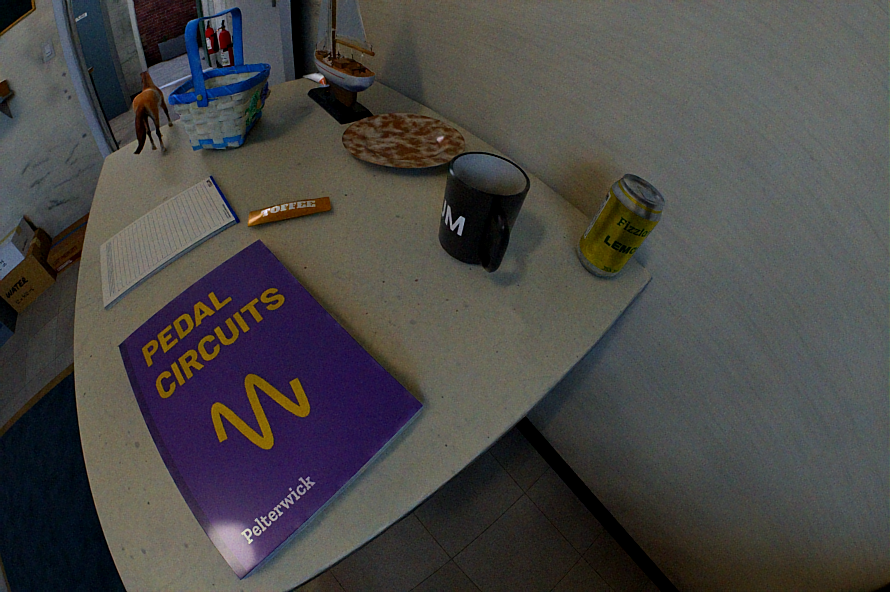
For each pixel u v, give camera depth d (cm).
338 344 24.7
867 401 15.2
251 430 19.8
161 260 27.8
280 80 88.5
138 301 25.3
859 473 15.6
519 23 34.7
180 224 31.0
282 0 60.5
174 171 38.0
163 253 28.3
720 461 40.8
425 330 29.0
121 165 38.6
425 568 72.6
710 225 30.4
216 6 186.9
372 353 27.0
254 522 16.4
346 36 39.6
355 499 20.4
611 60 29.0
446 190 29.4
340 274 31.0
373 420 21.9
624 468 64.7
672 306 40.3
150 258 27.7
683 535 54.4
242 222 33.3
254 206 35.0
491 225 29.0
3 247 53.2
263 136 45.1
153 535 14.8
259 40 87.9
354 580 67.7
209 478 17.2
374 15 54.6
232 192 36.1
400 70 59.9
